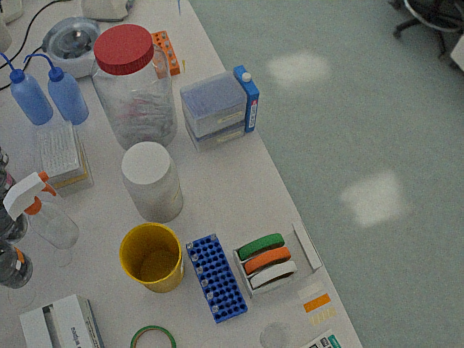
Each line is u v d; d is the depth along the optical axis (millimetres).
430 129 2044
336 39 2364
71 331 637
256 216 835
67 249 791
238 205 846
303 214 1797
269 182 874
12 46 1087
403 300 1599
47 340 627
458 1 2660
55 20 1140
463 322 1540
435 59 2317
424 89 2186
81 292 749
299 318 732
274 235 718
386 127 2042
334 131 2022
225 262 773
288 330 721
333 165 1924
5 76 1027
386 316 1568
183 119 953
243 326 724
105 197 851
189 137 928
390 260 1689
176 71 1011
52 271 767
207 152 909
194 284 763
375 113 2086
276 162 1928
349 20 2461
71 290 750
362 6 2543
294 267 700
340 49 2320
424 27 2469
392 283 1638
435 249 1711
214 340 711
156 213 763
